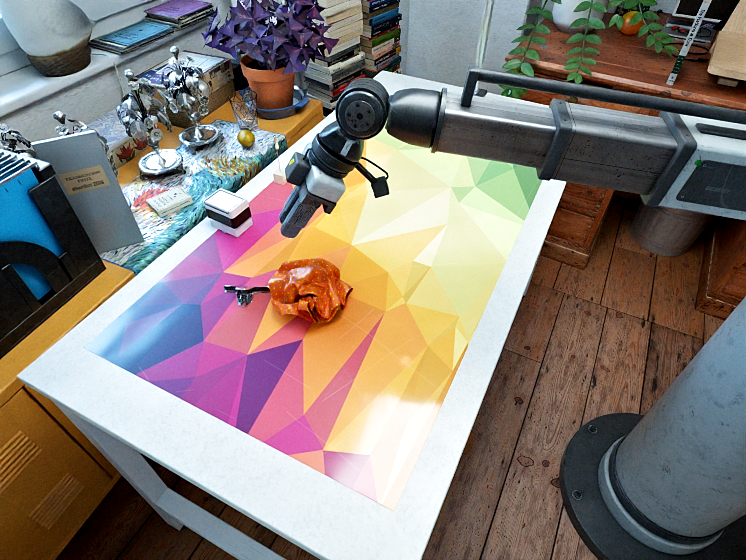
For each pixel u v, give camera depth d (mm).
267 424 682
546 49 1607
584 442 1387
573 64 1457
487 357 765
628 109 1507
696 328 1743
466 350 775
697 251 2034
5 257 852
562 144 590
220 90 1591
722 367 861
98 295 1014
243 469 637
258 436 669
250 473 634
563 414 1500
